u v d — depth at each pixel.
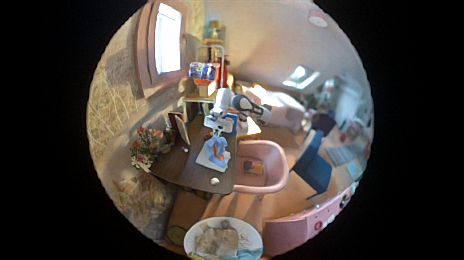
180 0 0.325
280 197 0.921
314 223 0.173
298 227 0.244
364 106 1.485
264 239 0.449
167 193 0.690
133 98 0.377
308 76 2.202
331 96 2.793
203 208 0.798
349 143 1.678
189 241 0.249
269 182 0.751
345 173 0.876
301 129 2.307
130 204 0.214
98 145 0.129
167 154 0.617
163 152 0.617
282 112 1.944
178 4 0.323
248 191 0.564
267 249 0.279
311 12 0.348
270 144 0.930
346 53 0.612
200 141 0.780
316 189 0.670
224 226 0.411
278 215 0.706
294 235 0.211
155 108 0.599
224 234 0.337
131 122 0.381
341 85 2.222
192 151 0.682
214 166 0.589
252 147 1.012
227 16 0.963
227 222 0.422
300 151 1.626
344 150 1.460
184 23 0.552
